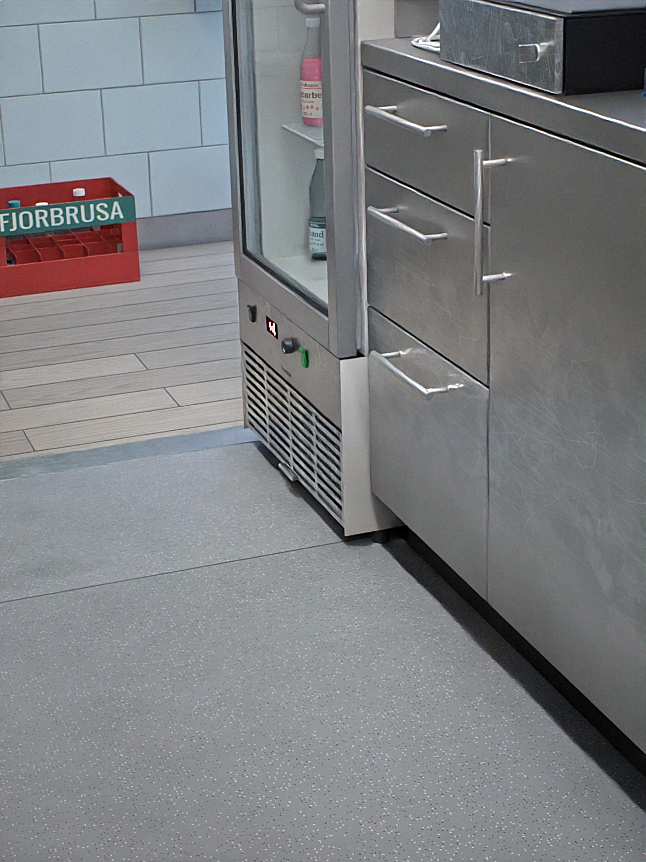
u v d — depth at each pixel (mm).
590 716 2381
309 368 3005
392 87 2557
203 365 3980
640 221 1911
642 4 2107
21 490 3273
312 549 2974
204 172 5036
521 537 2353
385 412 2799
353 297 2808
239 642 2649
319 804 2210
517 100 2157
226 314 4378
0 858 2112
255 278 3228
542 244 2155
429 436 2627
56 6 4720
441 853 2098
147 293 4592
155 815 2195
